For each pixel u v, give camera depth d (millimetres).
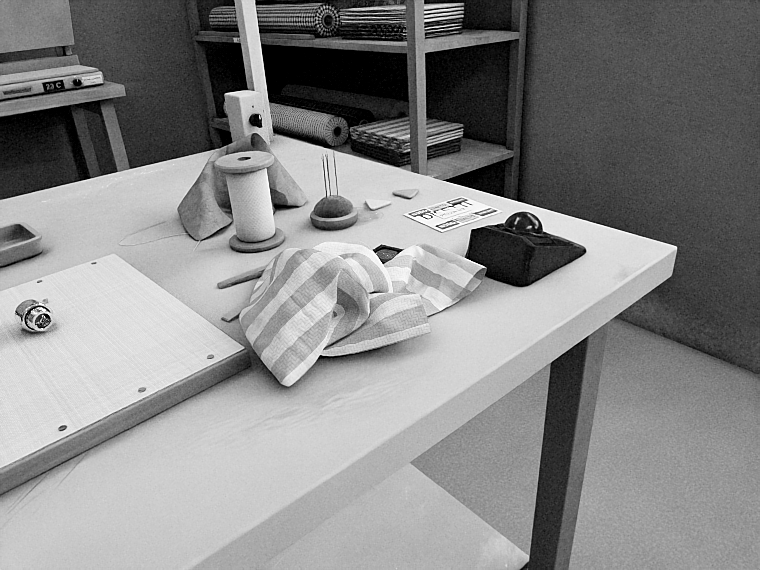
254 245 710
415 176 952
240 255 705
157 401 440
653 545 1272
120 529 349
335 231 757
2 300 588
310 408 442
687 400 1697
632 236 696
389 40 1891
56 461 397
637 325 2064
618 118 1850
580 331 563
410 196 852
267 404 449
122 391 441
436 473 1500
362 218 794
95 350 495
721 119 1615
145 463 398
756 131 1557
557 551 891
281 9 2269
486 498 1418
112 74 2645
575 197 2079
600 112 1890
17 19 2036
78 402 431
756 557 1228
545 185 2161
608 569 1227
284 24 2260
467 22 2171
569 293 580
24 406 430
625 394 1738
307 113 2413
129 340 507
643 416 1647
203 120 3007
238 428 426
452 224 752
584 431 794
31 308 516
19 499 373
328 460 393
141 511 360
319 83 3029
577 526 1330
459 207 806
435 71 2381
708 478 1431
